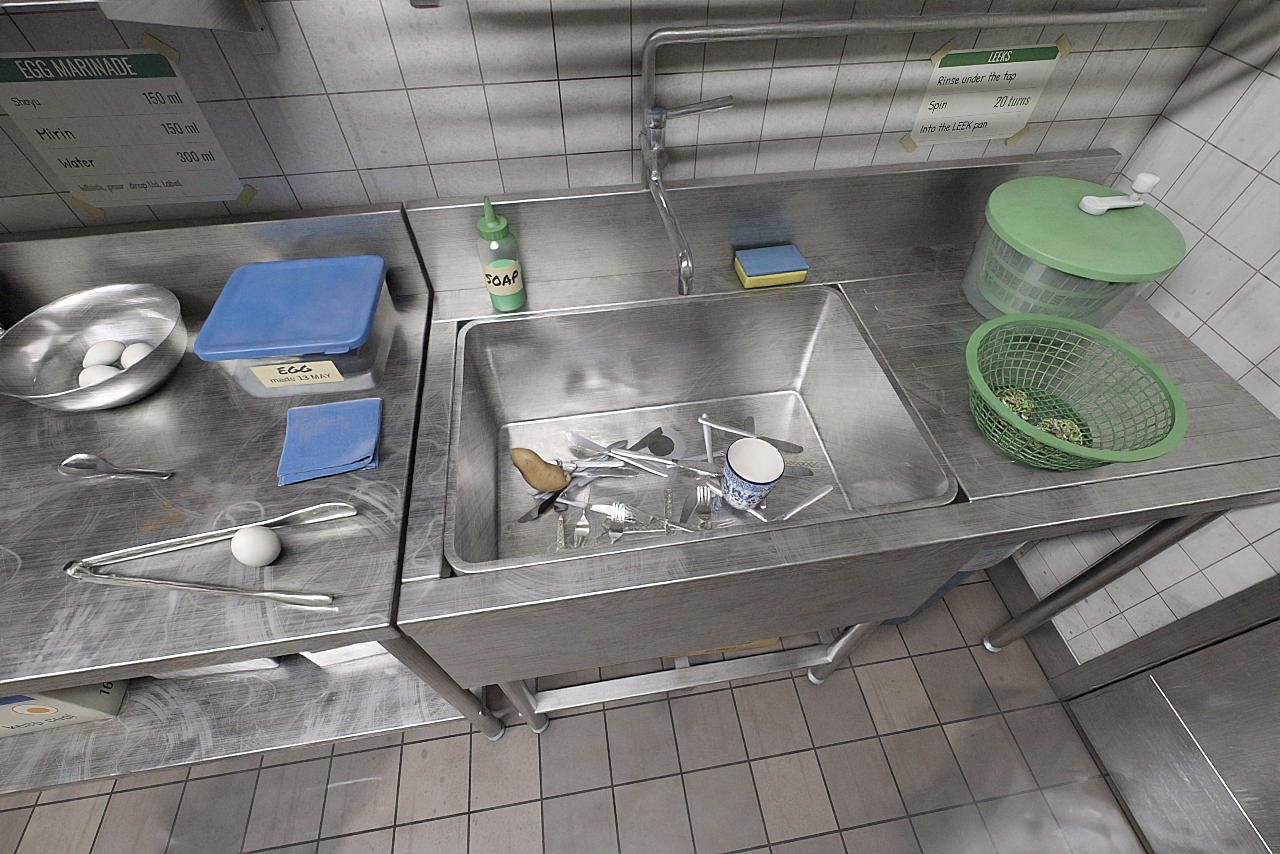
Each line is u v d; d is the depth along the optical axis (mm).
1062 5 769
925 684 1301
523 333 921
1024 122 896
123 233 781
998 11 763
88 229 785
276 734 1026
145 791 1161
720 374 1078
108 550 639
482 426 924
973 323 892
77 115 687
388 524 662
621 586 615
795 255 948
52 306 785
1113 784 1176
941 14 755
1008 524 665
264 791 1163
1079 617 1205
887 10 741
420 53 696
